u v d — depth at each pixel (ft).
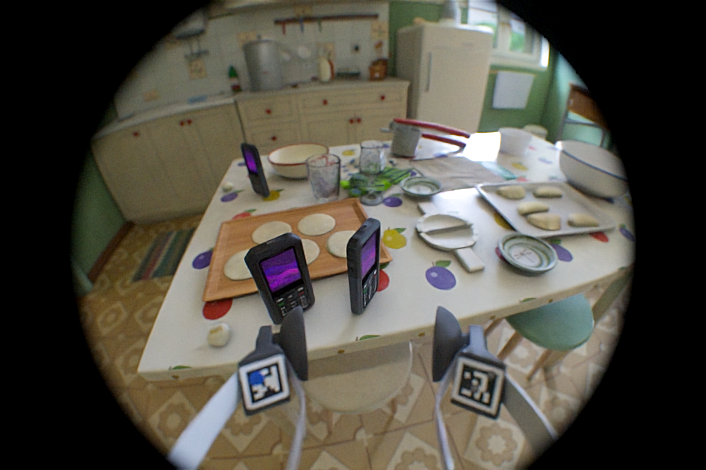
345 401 1.707
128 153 5.165
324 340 1.004
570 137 7.450
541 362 2.691
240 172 2.437
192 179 5.945
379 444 2.599
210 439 0.228
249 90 5.928
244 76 6.167
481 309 1.077
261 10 5.248
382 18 5.855
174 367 0.919
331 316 1.092
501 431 2.566
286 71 6.305
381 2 5.590
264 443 2.628
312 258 1.348
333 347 0.994
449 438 2.586
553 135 8.138
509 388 0.270
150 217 6.445
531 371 2.908
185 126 5.131
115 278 4.855
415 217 1.661
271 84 5.368
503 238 1.341
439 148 2.694
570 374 2.946
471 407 0.297
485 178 2.034
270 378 0.321
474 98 5.858
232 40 5.554
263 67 5.093
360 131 6.013
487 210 1.691
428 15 5.943
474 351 0.315
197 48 5.459
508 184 1.896
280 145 5.865
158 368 0.911
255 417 2.857
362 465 2.441
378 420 2.802
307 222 1.623
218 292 1.196
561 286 1.137
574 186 1.939
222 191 2.126
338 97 5.452
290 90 5.119
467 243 1.365
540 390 2.863
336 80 6.156
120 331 3.807
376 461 2.465
